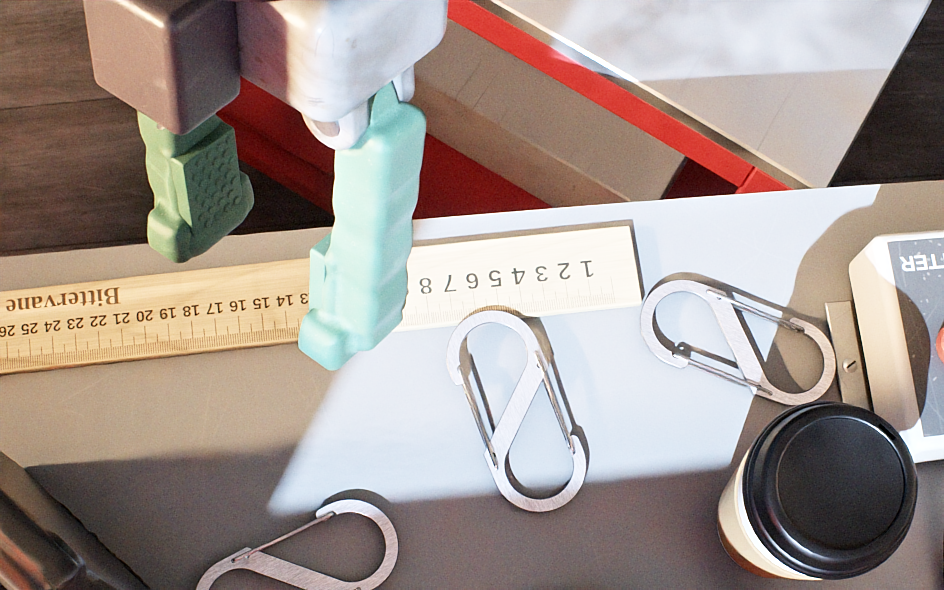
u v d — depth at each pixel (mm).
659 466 622
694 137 805
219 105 340
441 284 626
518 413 615
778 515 514
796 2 808
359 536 598
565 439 619
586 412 625
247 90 1261
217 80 334
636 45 787
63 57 1479
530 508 607
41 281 609
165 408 602
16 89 1463
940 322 608
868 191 669
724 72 790
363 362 618
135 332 604
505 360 626
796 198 664
